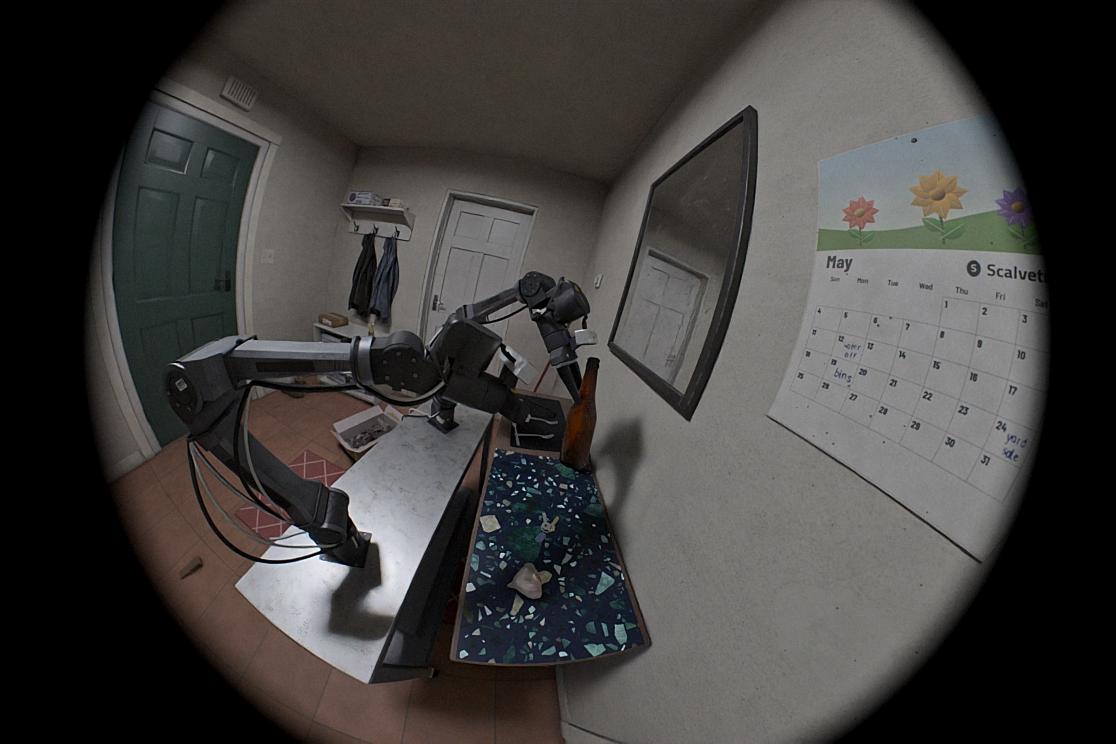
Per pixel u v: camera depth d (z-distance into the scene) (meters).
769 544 0.134
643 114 0.744
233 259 0.434
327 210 1.134
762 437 0.209
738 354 0.287
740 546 0.166
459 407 0.795
